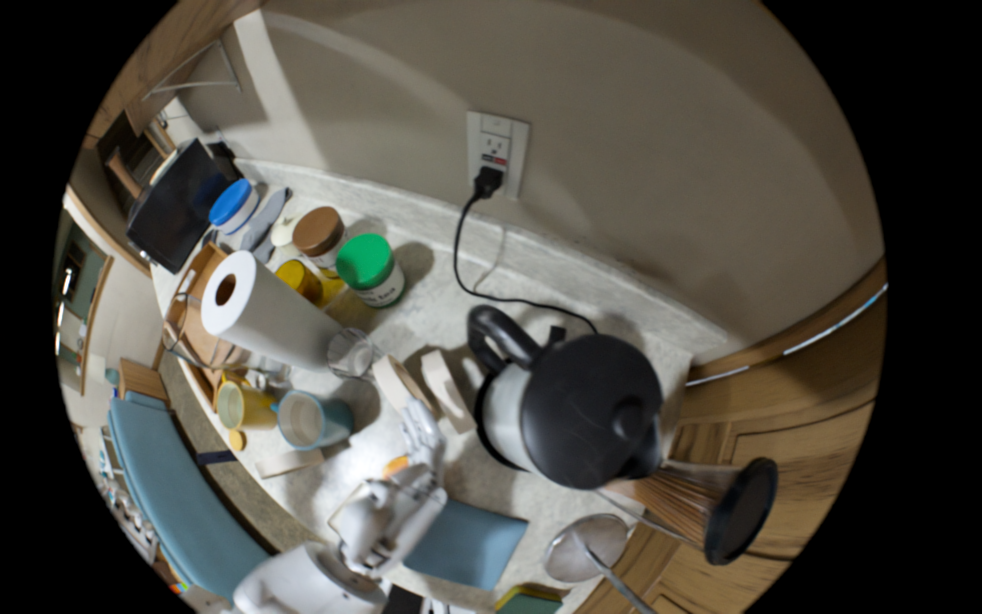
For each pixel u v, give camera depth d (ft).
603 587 0.822
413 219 1.440
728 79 0.218
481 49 0.518
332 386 1.204
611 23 0.294
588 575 0.682
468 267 1.483
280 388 1.185
